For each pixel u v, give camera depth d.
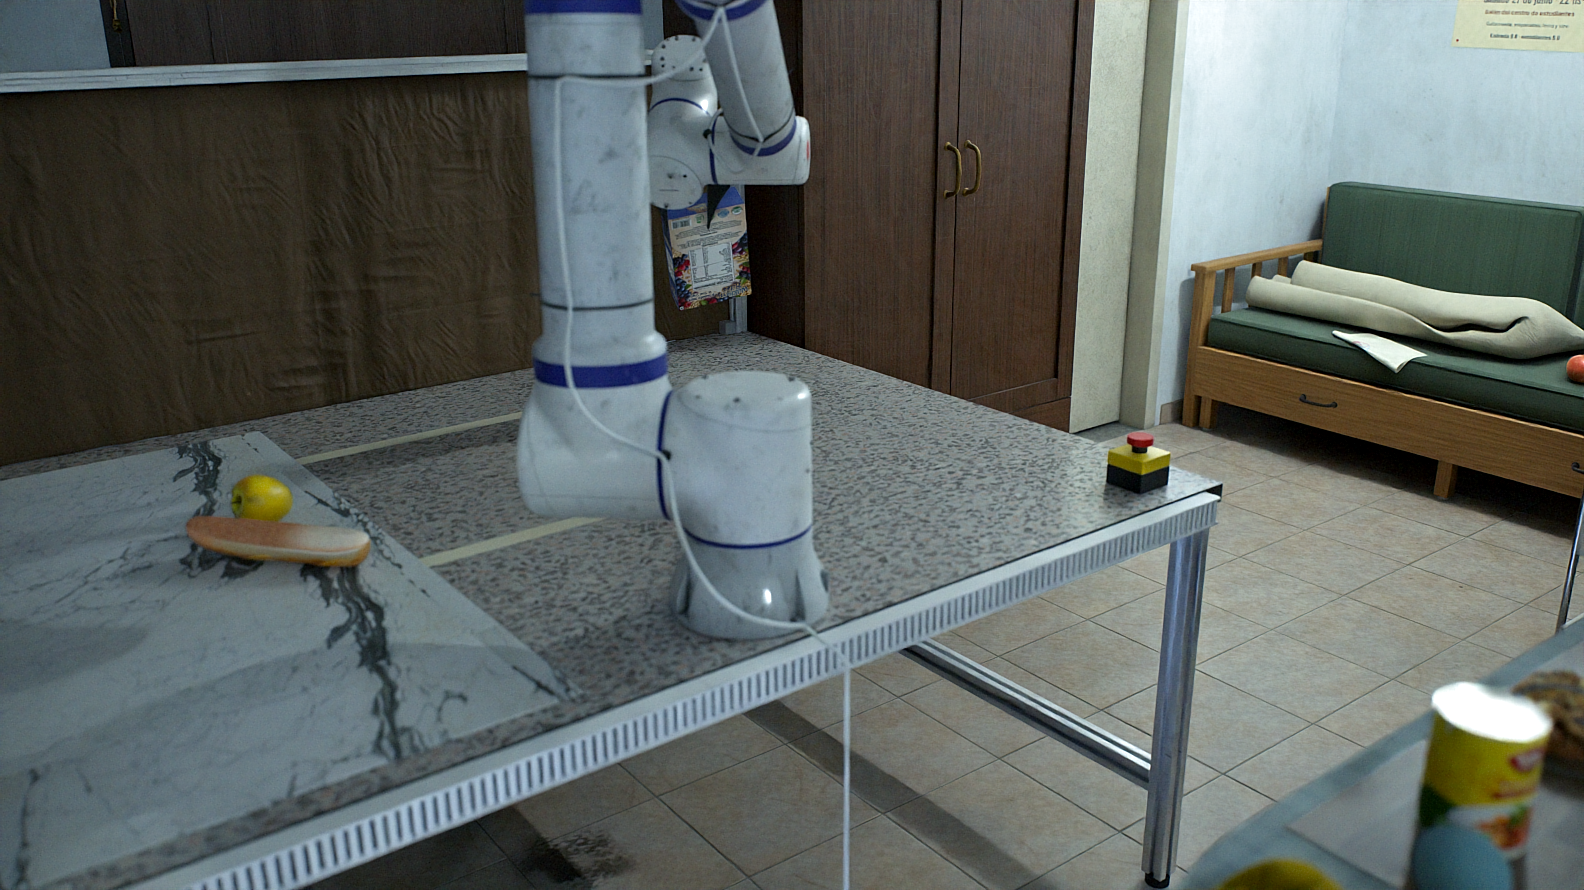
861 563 1.758
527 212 2.619
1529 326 3.816
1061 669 2.999
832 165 2.840
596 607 1.638
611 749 1.384
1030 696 2.450
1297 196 4.860
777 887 2.273
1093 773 2.598
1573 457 3.615
